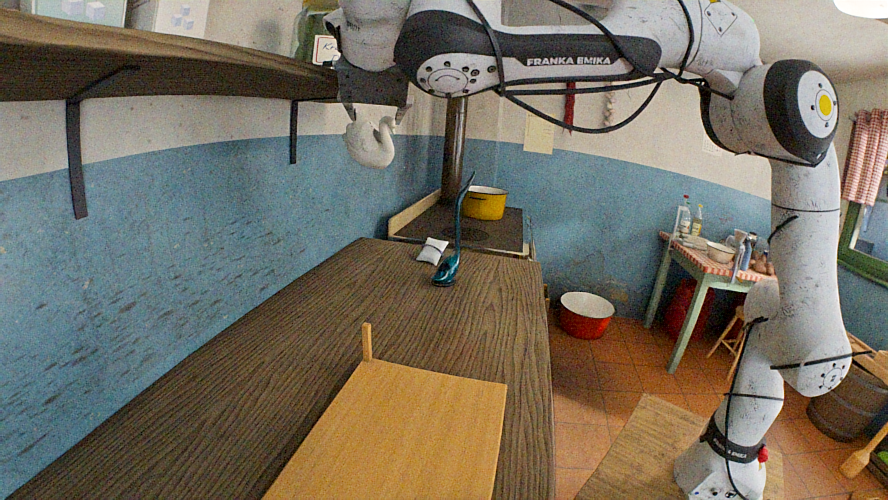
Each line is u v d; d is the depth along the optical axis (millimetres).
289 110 721
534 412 482
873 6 371
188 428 355
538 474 367
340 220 1086
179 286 486
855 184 1173
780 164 261
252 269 694
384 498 308
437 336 678
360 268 974
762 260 1590
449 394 488
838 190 209
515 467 381
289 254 833
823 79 151
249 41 523
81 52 117
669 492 406
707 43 224
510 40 245
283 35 615
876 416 825
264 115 640
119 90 256
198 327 538
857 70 961
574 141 2284
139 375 388
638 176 2236
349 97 470
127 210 358
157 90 322
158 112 375
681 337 1767
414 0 272
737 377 376
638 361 2000
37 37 83
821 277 234
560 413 1587
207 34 415
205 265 549
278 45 611
